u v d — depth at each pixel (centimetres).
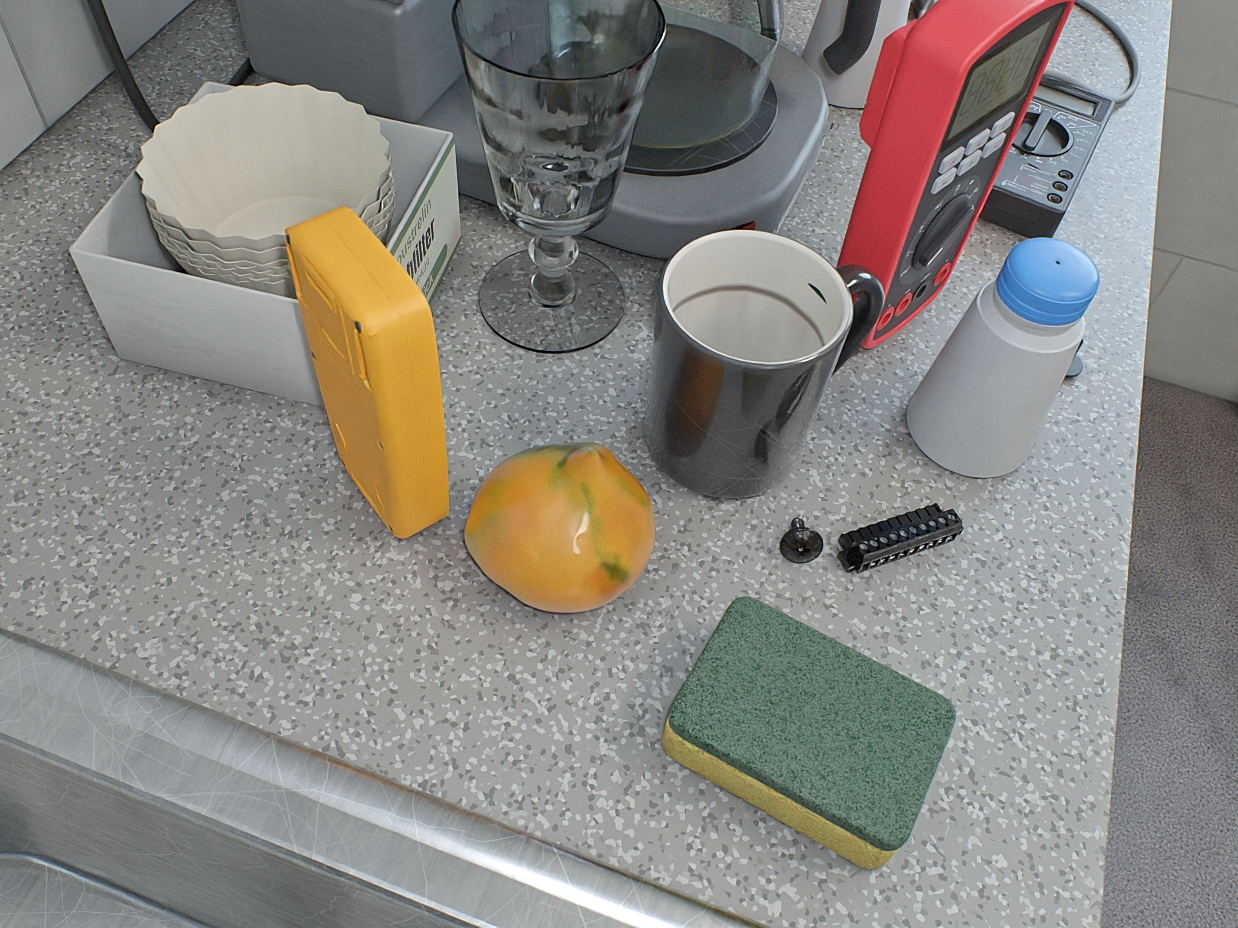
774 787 38.4
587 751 41.6
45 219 56.9
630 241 56.4
